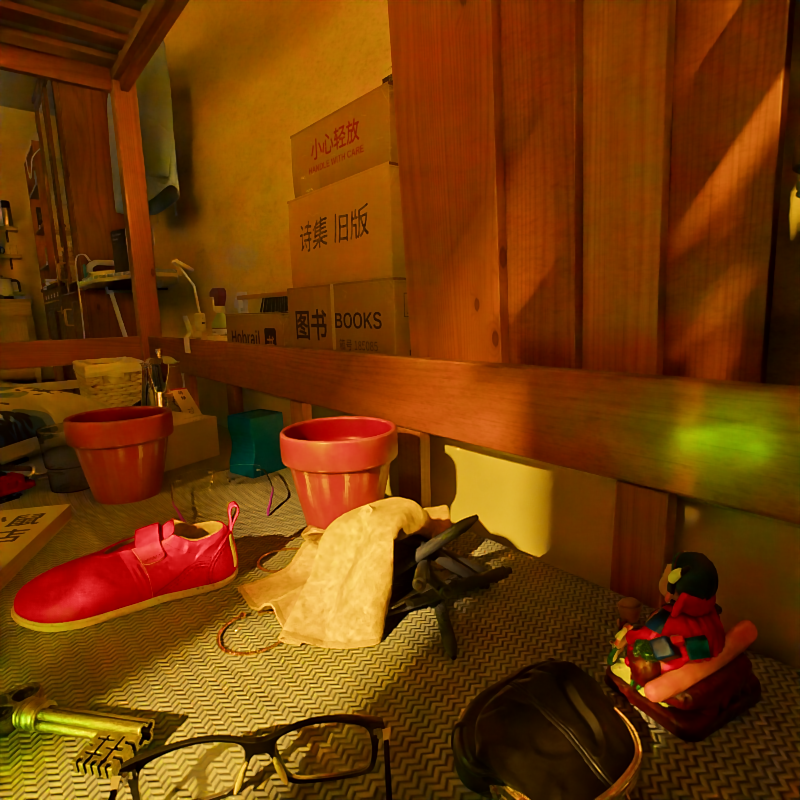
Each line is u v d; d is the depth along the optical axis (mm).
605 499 599
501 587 500
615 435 500
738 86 485
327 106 1405
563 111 584
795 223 651
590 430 520
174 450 913
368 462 580
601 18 551
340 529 461
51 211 3311
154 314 1844
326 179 997
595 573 623
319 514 604
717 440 430
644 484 484
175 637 433
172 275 1998
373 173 854
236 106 1837
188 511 715
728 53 486
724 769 298
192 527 534
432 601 454
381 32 1200
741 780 291
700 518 520
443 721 338
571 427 537
